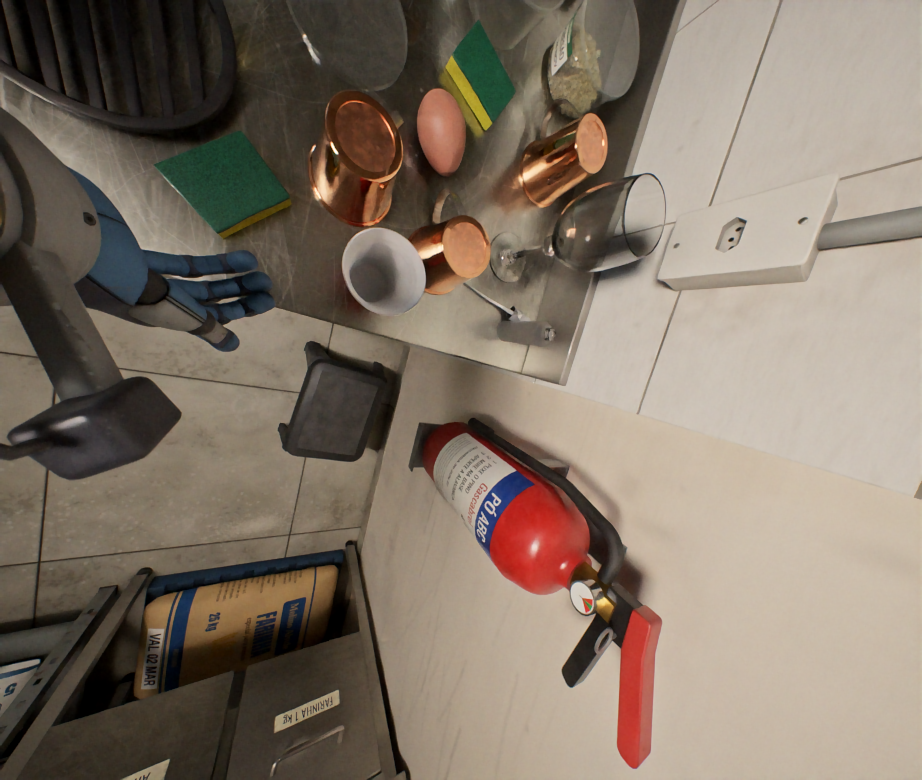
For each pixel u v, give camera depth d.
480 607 0.556
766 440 0.256
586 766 0.345
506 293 0.466
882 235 0.211
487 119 0.367
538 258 0.483
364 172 0.243
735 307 0.291
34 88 0.197
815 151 0.261
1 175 0.076
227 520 1.076
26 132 0.083
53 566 0.865
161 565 1.003
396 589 0.909
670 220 0.362
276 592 1.082
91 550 0.900
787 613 0.235
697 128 0.352
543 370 0.477
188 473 0.981
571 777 0.358
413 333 0.400
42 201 0.081
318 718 0.716
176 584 1.003
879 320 0.216
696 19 0.376
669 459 0.325
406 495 0.969
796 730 0.221
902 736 0.186
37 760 0.552
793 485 0.243
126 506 0.918
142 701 0.664
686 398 0.314
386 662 0.882
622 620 0.252
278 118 0.276
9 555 0.813
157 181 0.246
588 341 0.436
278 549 1.200
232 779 0.591
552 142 0.375
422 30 0.320
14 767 0.547
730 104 0.326
